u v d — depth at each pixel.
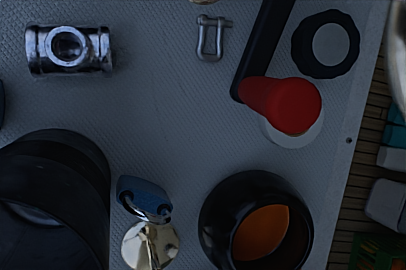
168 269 0.361
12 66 0.296
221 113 0.350
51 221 0.320
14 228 0.295
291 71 0.363
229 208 0.312
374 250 1.355
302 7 0.355
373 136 1.420
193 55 0.334
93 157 0.266
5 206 0.309
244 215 0.303
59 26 0.248
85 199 0.174
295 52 0.348
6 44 0.292
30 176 0.158
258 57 0.325
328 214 0.404
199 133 0.347
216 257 0.318
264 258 0.372
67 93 0.310
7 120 0.301
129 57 0.319
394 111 1.365
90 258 0.240
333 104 0.382
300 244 0.342
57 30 0.248
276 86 0.234
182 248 0.362
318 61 0.344
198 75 0.338
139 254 0.345
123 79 0.321
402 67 0.057
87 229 0.147
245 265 0.364
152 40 0.322
